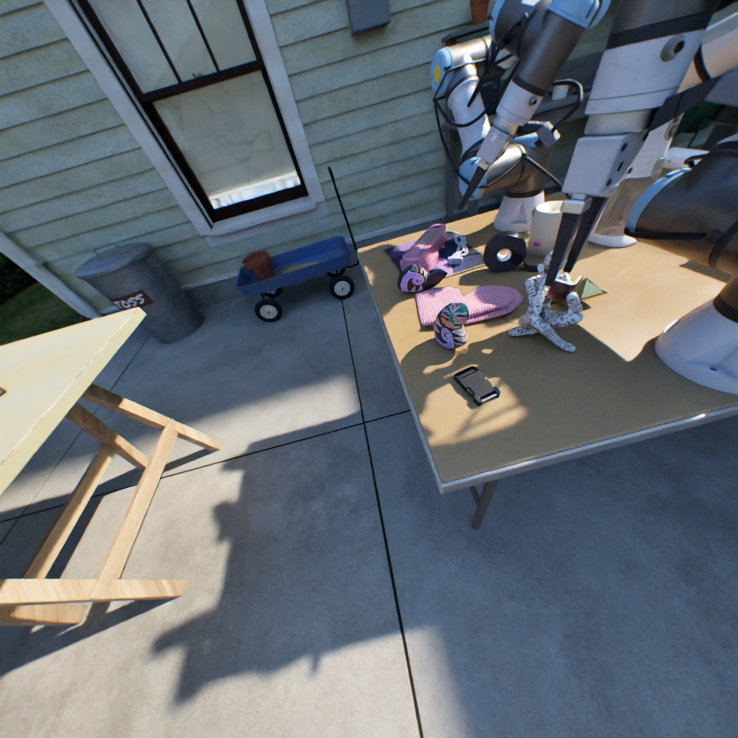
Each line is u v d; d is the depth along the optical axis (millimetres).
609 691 604
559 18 359
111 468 1355
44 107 1490
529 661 656
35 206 1781
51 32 1328
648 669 613
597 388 354
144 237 2018
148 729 706
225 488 1148
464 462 323
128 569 998
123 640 851
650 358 369
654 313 423
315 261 1991
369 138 1848
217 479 1186
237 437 1328
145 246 1816
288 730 658
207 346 1983
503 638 691
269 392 1506
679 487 833
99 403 948
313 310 2033
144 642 836
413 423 1182
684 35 191
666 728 559
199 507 1111
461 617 733
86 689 787
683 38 192
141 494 918
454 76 574
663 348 360
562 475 922
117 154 1680
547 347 419
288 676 722
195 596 894
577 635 669
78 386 623
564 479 912
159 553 1015
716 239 285
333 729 645
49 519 1219
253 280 2074
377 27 1480
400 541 884
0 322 3287
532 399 362
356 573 848
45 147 1603
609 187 265
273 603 838
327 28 1476
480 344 453
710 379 319
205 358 1877
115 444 1125
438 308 532
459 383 401
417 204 2200
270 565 912
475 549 830
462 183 644
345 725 645
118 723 725
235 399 1523
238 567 928
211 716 700
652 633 648
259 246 2207
